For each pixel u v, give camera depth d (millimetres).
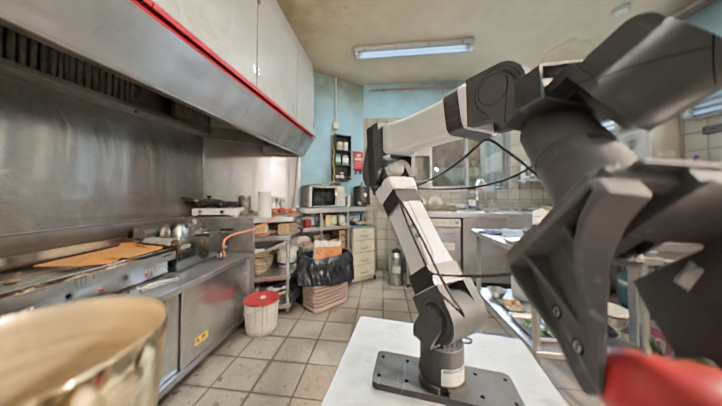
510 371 364
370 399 314
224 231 2020
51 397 68
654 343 128
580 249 126
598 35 2330
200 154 2372
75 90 1315
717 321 127
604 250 124
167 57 979
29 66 1142
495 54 2655
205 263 1758
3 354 107
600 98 172
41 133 1268
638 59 156
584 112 198
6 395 107
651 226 136
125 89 1568
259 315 1769
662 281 156
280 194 2800
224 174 2507
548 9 2002
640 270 1009
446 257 347
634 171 126
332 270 2143
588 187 118
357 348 416
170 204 2037
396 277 2768
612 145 166
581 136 179
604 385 125
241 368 1468
